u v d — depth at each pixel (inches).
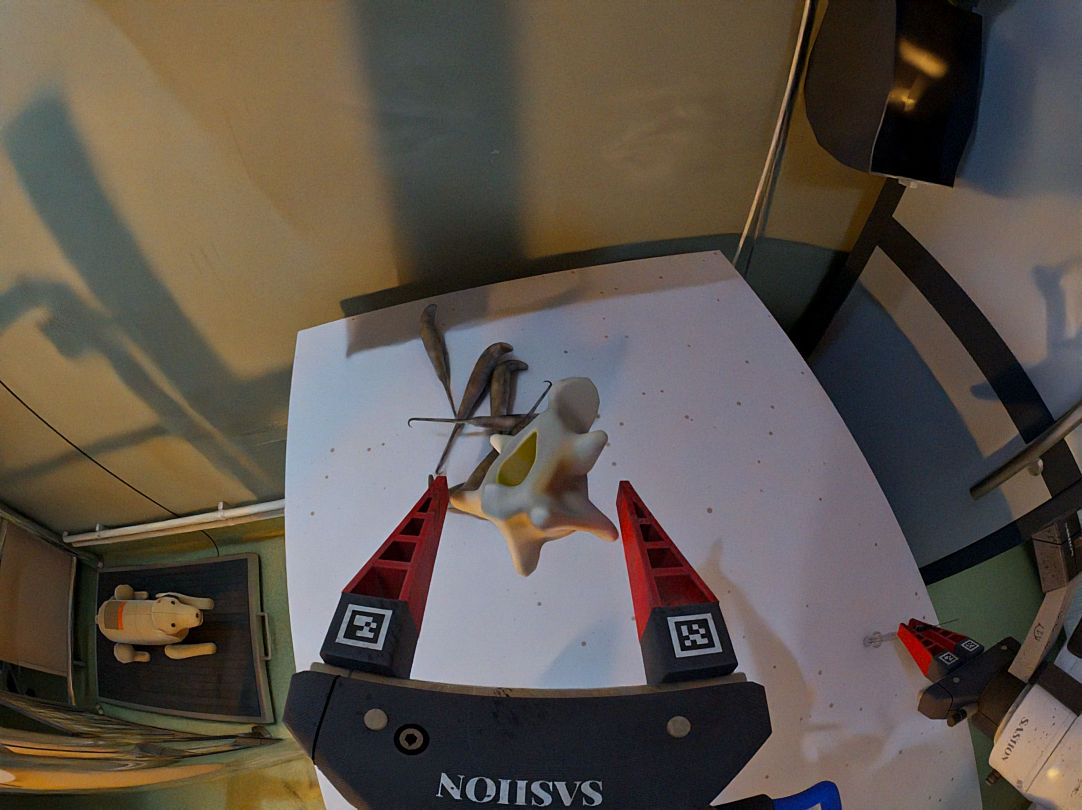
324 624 13.41
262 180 16.61
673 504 16.19
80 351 18.42
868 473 16.39
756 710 3.03
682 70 17.41
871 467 31.95
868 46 11.51
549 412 7.04
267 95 13.39
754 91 18.77
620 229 25.81
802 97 19.20
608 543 15.40
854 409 33.38
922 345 24.25
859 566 13.96
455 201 21.39
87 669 30.61
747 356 20.46
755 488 16.40
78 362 18.92
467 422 17.22
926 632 9.13
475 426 17.28
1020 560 37.59
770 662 12.28
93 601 37.36
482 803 2.35
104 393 22.03
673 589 4.98
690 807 2.25
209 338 22.79
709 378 19.68
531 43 15.18
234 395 27.57
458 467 17.28
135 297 18.02
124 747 13.75
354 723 2.88
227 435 30.85
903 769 8.24
